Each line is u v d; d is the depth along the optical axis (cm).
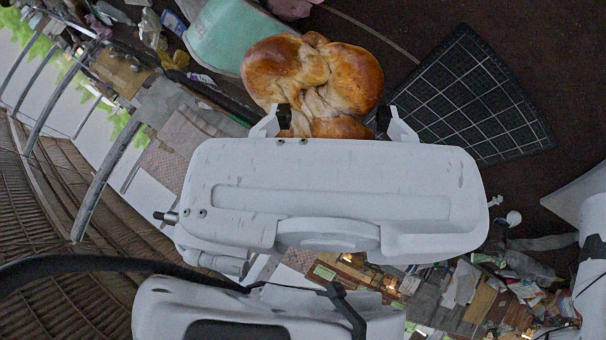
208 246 11.7
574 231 22.5
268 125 15.9
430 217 9.8
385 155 11.9
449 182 10.4
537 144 21.8
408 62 29.7
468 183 9.9
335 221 8.9
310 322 5.3
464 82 25.3
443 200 10.2
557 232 29.3
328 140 13.1
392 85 36.6
